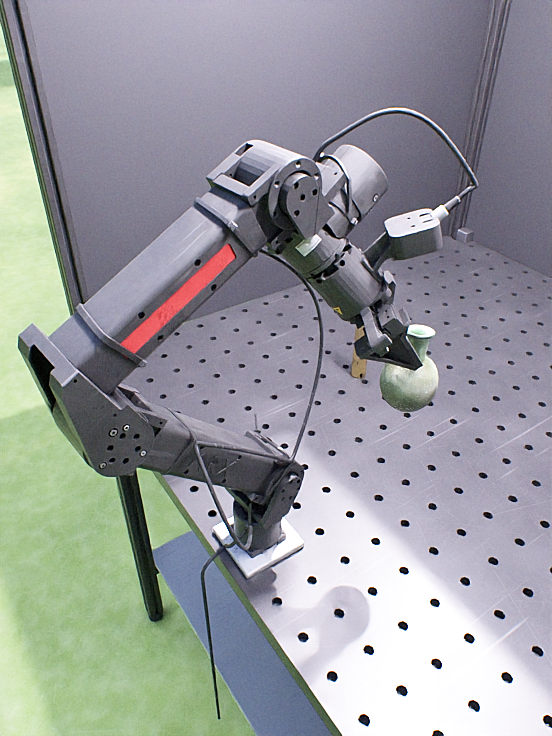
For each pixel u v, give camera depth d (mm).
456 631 683
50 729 1374
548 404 1000
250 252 502
